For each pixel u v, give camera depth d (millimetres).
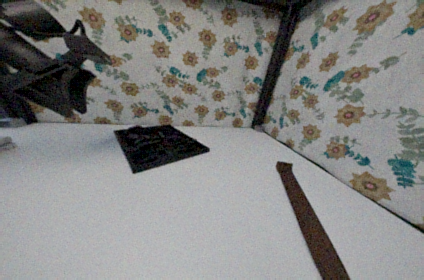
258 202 246
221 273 147
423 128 220
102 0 403
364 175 290
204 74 561
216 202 237
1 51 204
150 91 556
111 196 230
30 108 499
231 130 655
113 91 535
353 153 313
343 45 344
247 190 272
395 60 258
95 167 299
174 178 288
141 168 293
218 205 232
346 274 151
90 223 185
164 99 586
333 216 231
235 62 559
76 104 303
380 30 279
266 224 206
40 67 219
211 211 219
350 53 328
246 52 551
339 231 206
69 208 203
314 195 276
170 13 449
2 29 204
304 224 208
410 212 234
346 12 344
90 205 210
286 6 464
